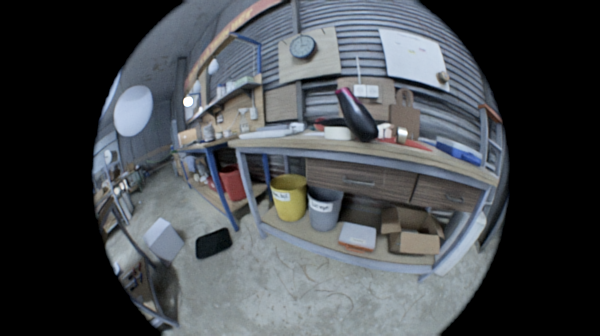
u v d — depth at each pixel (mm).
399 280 486
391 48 410
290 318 403
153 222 893
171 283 359
